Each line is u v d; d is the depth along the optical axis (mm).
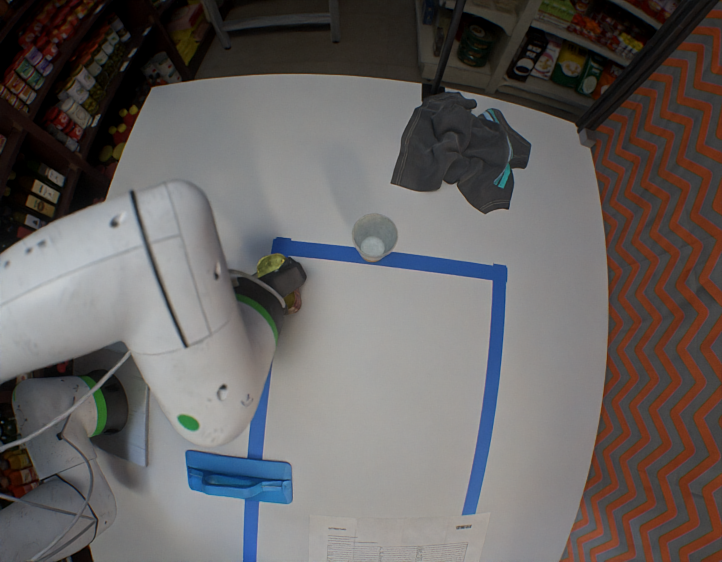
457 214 641
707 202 305
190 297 200
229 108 694
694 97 279
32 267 133
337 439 575
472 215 640
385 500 553
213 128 686
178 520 542
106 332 174
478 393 584
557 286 614
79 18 657
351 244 633
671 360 385
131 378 579
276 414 584
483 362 594
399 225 638
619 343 549
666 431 355
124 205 175
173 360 204
